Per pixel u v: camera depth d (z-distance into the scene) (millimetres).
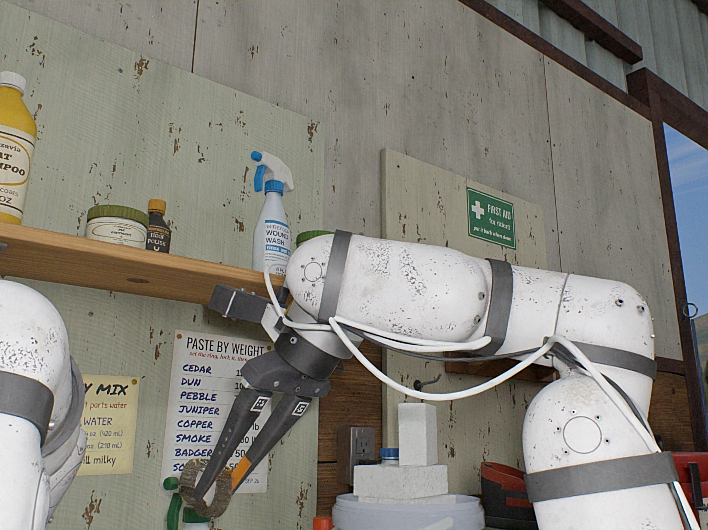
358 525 788
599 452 365
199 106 1202
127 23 1164
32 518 293
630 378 466
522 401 1633
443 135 1685
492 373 1552
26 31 1024
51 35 1049
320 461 1234
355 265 507
